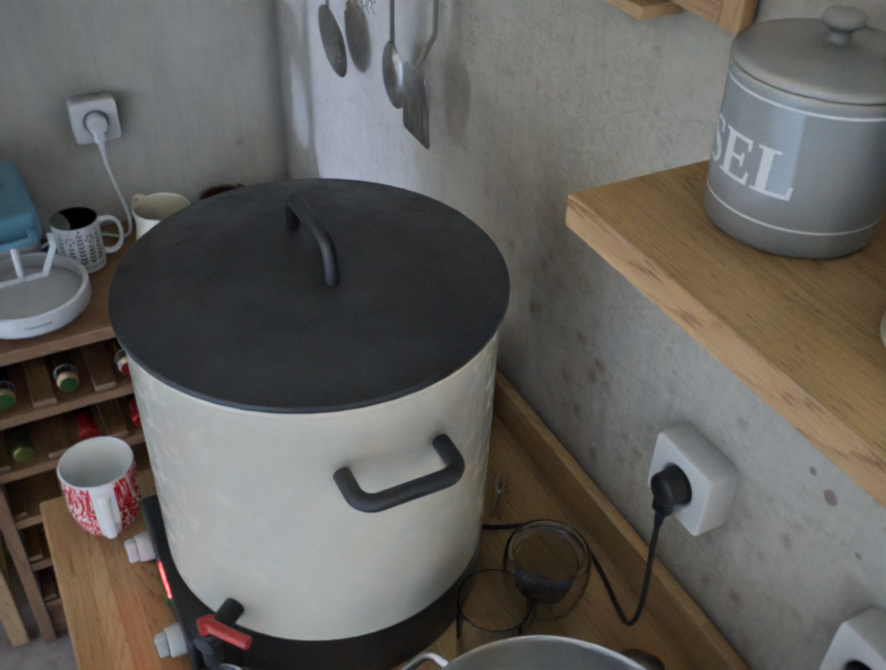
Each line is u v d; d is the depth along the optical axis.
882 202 0.547
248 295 0.803
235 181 1.962
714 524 0.927
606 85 0.923
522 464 1.249
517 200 1.142
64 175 1.792
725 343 0.511
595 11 0.908
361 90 1.505
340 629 0.920
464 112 1.207
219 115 1.864
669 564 1.048
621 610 1.068
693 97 0.816
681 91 0.828
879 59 0.513
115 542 1.132
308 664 0.955
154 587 1.083
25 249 1.720
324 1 1.549
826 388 0.469
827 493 0.795
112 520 1.074
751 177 0.544
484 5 1.092
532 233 1.130
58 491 1.861
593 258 1.025
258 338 0.771
